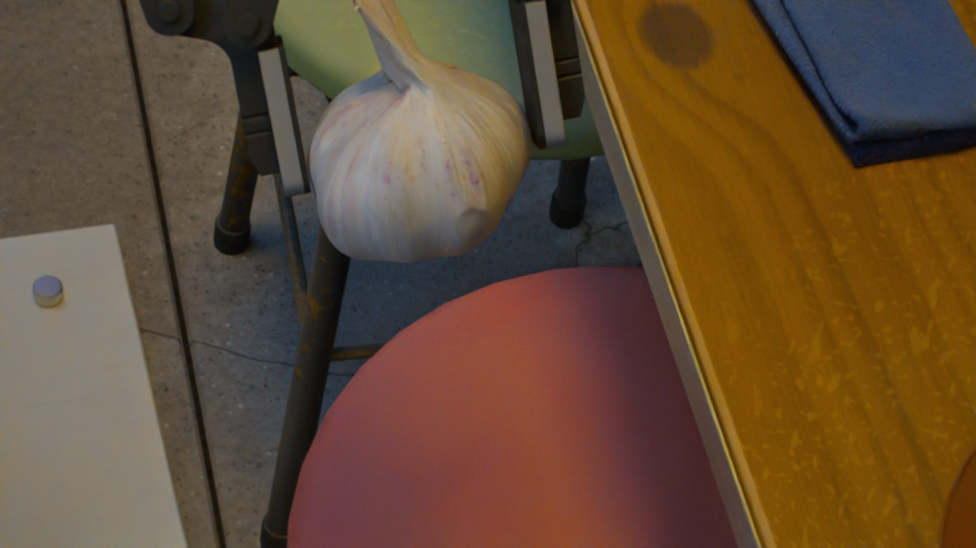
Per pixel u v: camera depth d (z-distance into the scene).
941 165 0.788
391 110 0.541
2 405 1.322
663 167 0.770
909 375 0.729
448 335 0.919
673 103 0.789
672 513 0.874
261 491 1.324
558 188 1.455
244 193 1.380
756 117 0.791
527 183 1.498
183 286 1.409
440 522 0.858
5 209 1.428
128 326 1.369
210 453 1.338
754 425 0.708
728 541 0.869
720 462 0.710
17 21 1.528
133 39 1.535
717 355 0.723
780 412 0.713
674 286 0.743
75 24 1.533
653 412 0.902
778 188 0.771
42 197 1.438
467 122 0.540
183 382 1.364
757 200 0.767
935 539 0.691
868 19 0.811
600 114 0.797
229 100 1.509
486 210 0.541
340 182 0.539
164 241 1.436
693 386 0.728
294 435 1.216
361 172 0.538
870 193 0.775
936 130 0.783
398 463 0.872
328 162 0.543
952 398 0.725
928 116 0.782
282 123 0.550
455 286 1.437
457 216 0.539
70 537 1.274
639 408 0.903
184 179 1.462
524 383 0.903
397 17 0.541
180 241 1.430
